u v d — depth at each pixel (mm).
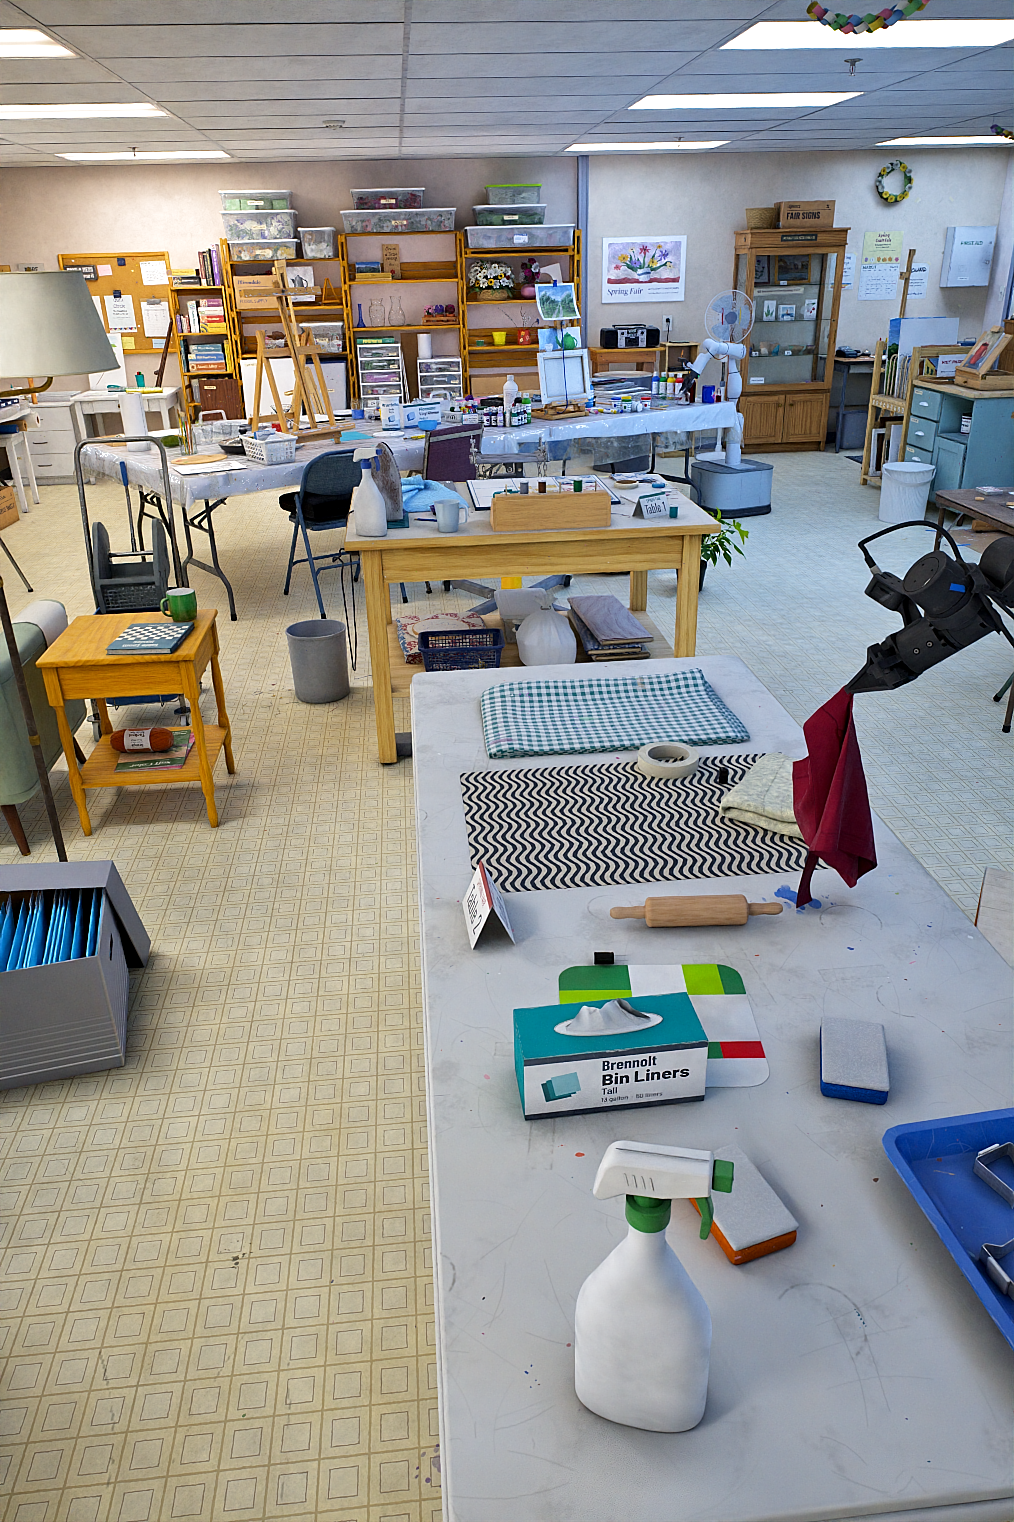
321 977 2589
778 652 4614
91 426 8963
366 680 4428
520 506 3325
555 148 7867
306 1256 1861
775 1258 979
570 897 1541
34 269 8461
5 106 5210
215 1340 1719
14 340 2407
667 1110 1152
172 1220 1938
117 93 4901
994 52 4468
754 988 1339
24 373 2423
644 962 1394
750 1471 808
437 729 2106
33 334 2409
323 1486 1509
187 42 3825
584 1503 790
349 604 5424
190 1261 1857
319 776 3607
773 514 7053
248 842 3205
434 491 3875
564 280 8890
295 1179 2018
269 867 3069
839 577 5652
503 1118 1147
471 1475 811
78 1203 1979
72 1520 1477
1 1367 1686
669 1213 762
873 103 5914
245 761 3731
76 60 4125
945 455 6628
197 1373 1669
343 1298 1783
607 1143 1111
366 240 8617
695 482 7108
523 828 1729
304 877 3014
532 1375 882
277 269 7869
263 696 4291
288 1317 1754
